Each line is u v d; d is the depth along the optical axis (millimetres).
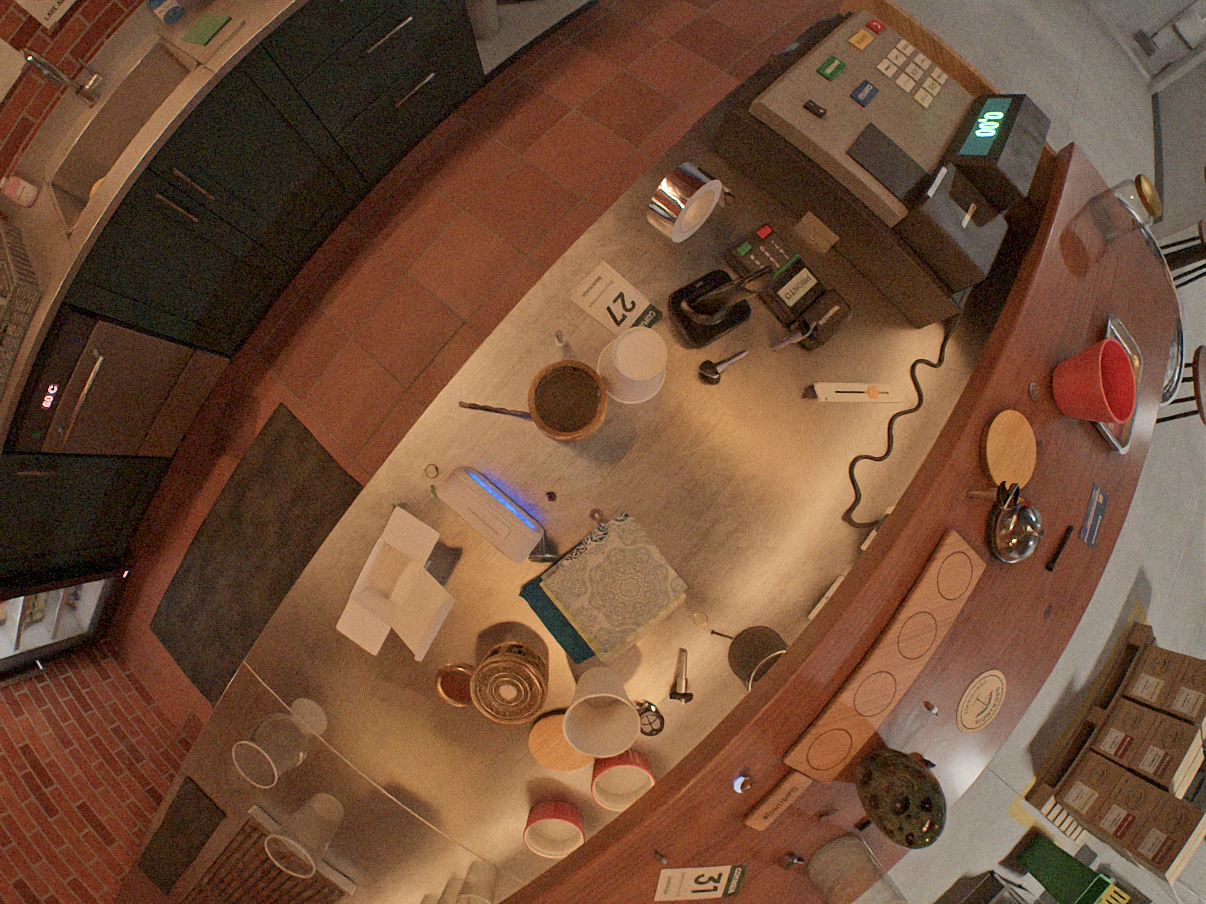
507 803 601
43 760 752
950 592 438
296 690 610
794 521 625
